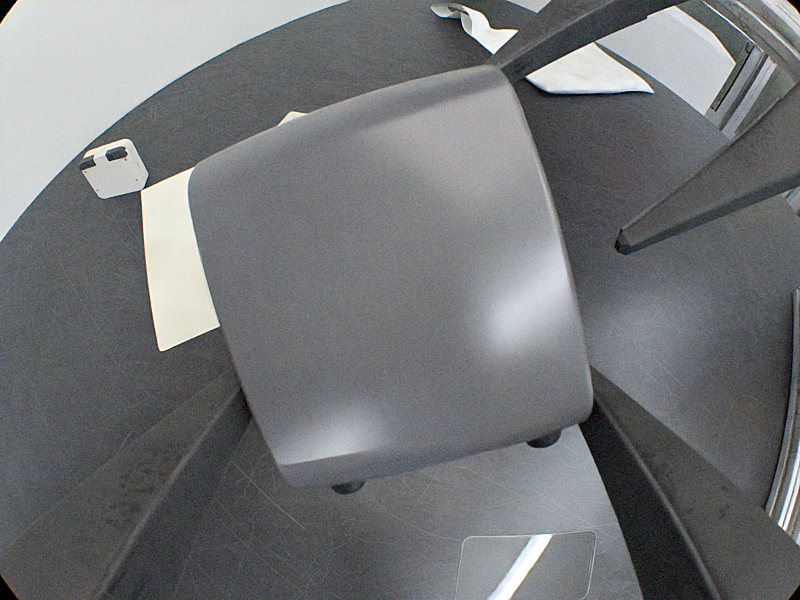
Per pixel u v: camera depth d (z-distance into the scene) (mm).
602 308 350
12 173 291
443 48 558
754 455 280
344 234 72
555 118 489
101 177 330
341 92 468
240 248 73
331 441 77
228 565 219
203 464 64
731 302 376
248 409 90
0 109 206
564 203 408
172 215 356
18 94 225
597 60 611
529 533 252
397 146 69
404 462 78
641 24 833
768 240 459
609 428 70
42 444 225
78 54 285
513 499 265
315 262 73
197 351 296
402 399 75
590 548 244
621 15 91
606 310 349
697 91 880
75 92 326
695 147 540
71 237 334
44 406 244
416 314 73
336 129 69
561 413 74
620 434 66
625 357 328
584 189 424
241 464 259
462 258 71
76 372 268
